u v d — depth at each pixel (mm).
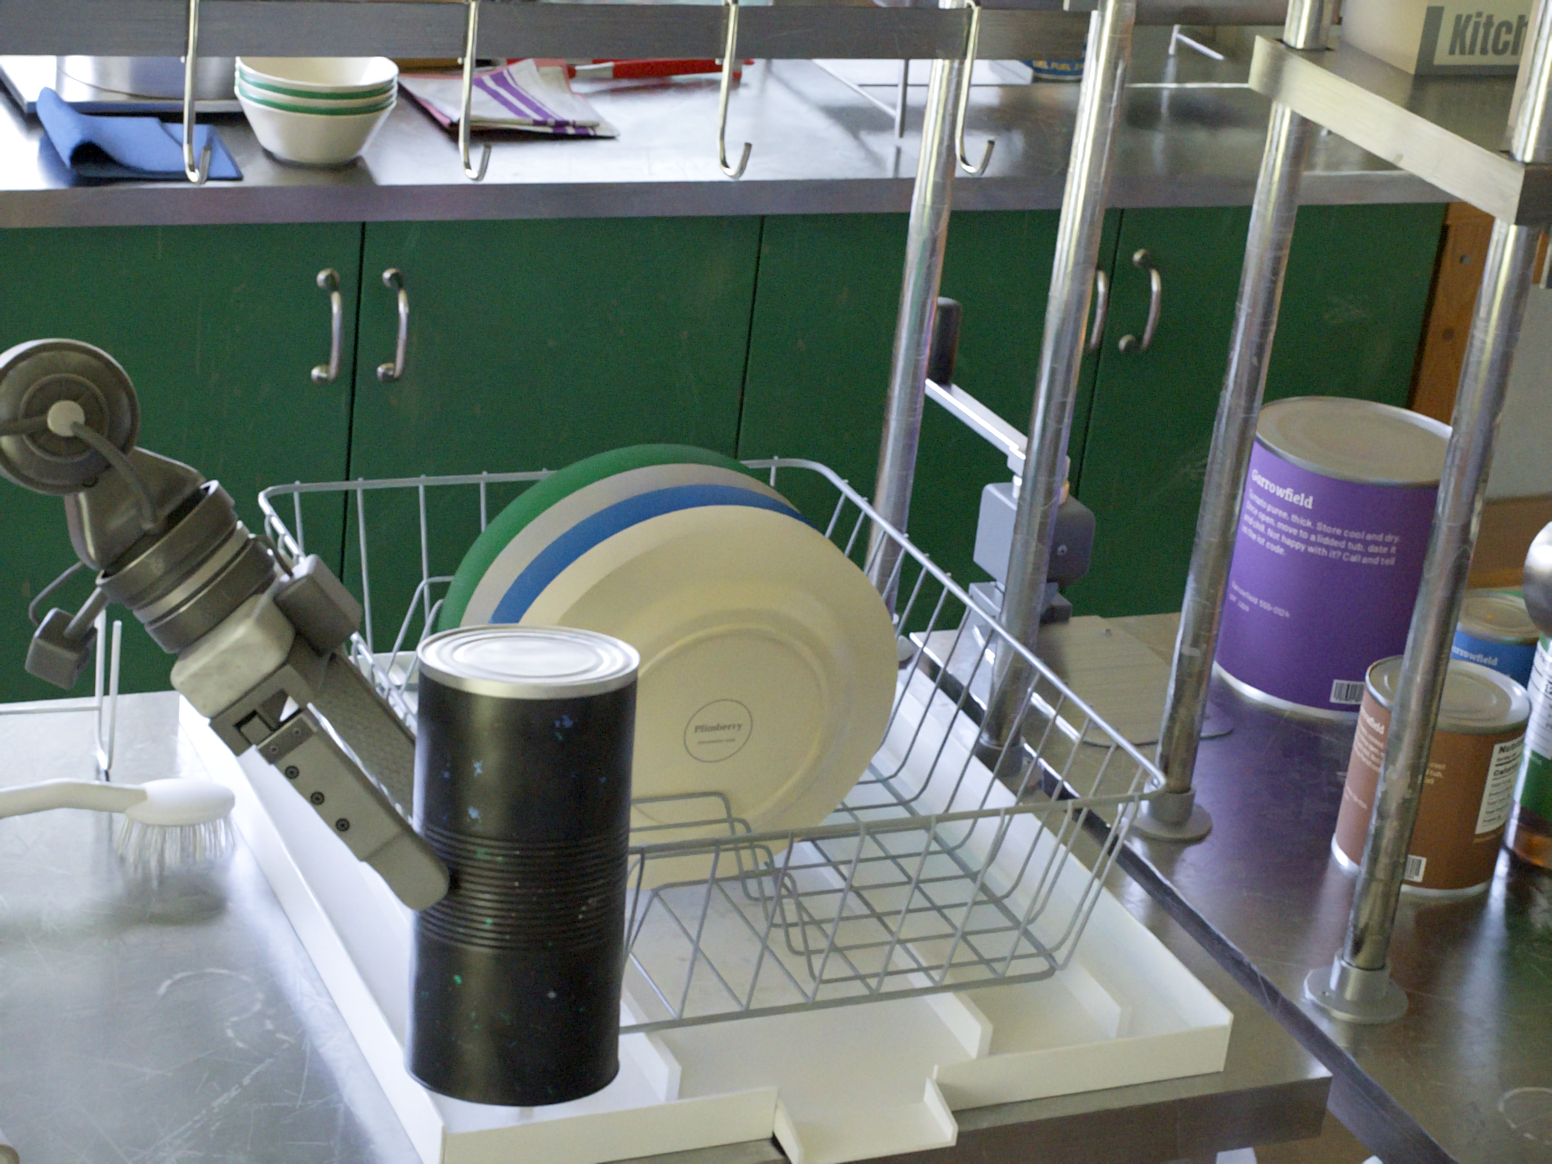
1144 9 3347
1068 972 1778
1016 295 3305
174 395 2974
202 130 3010
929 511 3371
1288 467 2137
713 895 1825
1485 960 1887
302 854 1810
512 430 3132
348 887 1784
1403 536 2131
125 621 3048
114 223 2856
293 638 1408
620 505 1714
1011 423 3368
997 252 3274
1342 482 2118
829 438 3284
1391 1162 1736
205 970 1715
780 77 3477
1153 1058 1711
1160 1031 1751
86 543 1380
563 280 3088
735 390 3216
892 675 1768
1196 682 1960
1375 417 2230
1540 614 1727
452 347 3070
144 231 2898
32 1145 1548
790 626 1702
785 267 3181
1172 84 3526
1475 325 1668
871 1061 1688
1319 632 2159
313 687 1386
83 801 1794
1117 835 1986
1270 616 2174
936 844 1913
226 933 1753
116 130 2964
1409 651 1738
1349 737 2156
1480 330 1663
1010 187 3218
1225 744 2123
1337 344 3499
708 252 3140
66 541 2990
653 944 1769
